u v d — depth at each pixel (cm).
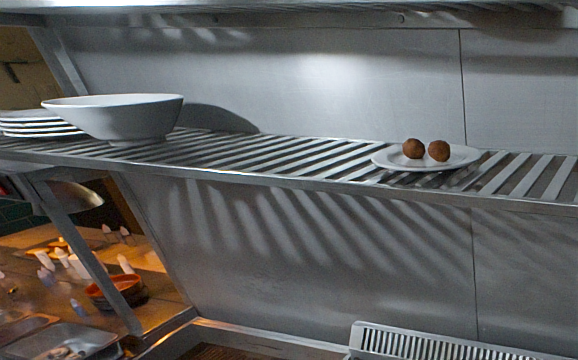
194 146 75.5
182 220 106.7
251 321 123.9
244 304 120.0
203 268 115.6
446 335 105.4
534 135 71.4
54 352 110.8
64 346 114.6
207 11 70.2
